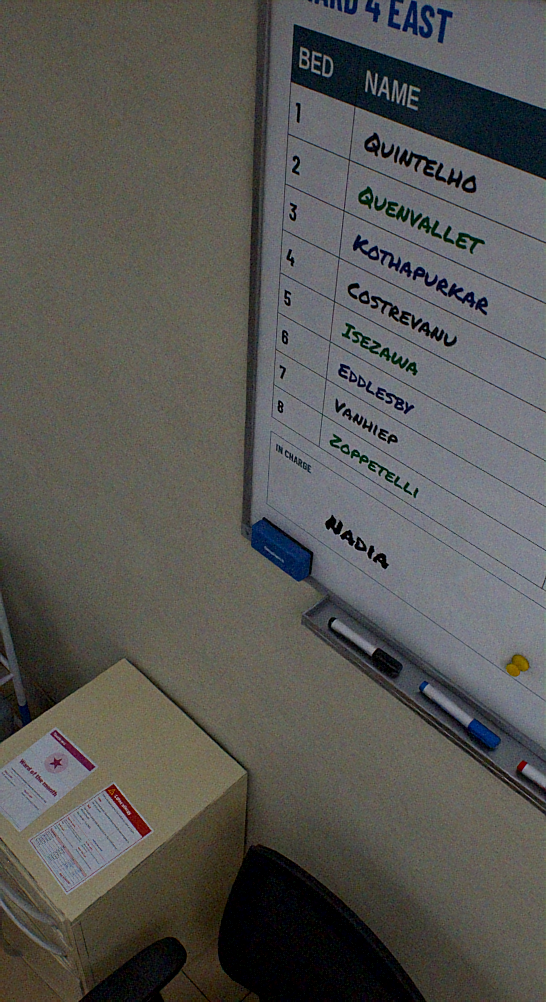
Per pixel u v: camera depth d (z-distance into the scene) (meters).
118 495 1.864
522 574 1.123
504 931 1.579
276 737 1.865
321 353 1.196
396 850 1.722
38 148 1.474
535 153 0.855
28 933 2.002
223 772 2.013
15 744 2.045
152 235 1.364
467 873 1.576
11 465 2.207
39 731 2.071
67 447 1.931
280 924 1.680
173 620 1.960
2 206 1.645
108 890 1.816
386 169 0.985
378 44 0.920
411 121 0.935
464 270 0.973
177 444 1.598
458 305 1.000
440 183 0.945
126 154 1.318
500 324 0.973
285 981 1.716
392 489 1.222
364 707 1.563
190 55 1.133
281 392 1.295
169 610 1.950
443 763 1.469
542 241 0.892
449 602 1.248
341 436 1.246
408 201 0.984
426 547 1.228
